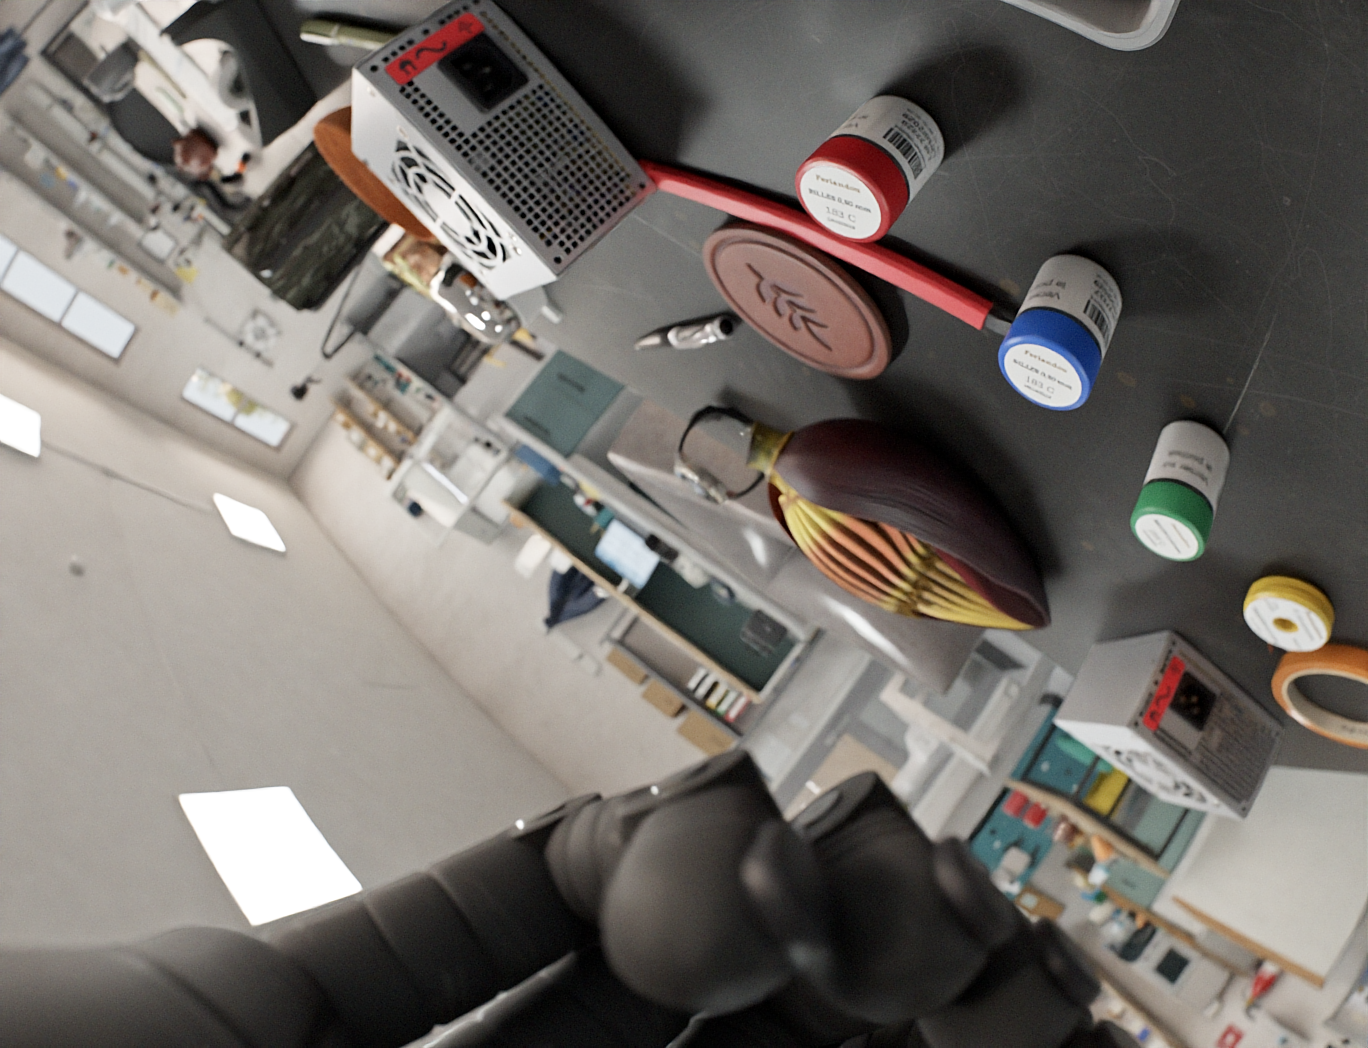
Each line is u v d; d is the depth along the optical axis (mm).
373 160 212
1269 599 142
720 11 119
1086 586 279
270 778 1853
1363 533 92
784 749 3783
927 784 3506
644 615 2470
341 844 1855
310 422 5365
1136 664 257
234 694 2104
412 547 4838
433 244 485
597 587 2639
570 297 437
